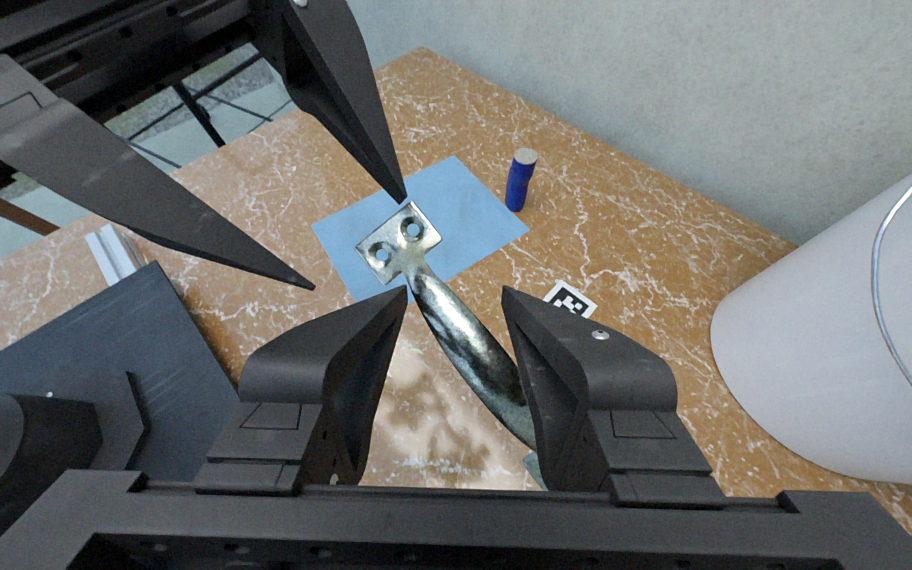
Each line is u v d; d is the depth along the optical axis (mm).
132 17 93
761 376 372
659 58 561
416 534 53
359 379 111
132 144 1623
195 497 57
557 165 633
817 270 319
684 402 416
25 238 1613
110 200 82
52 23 83
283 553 56
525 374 114
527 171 494
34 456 299
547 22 663
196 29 118
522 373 118
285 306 494
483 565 56
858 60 410
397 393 428
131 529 53
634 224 558
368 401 105
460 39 853
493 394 124
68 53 89
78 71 113
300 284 113
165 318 437
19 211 1079
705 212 568
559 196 593
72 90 102
